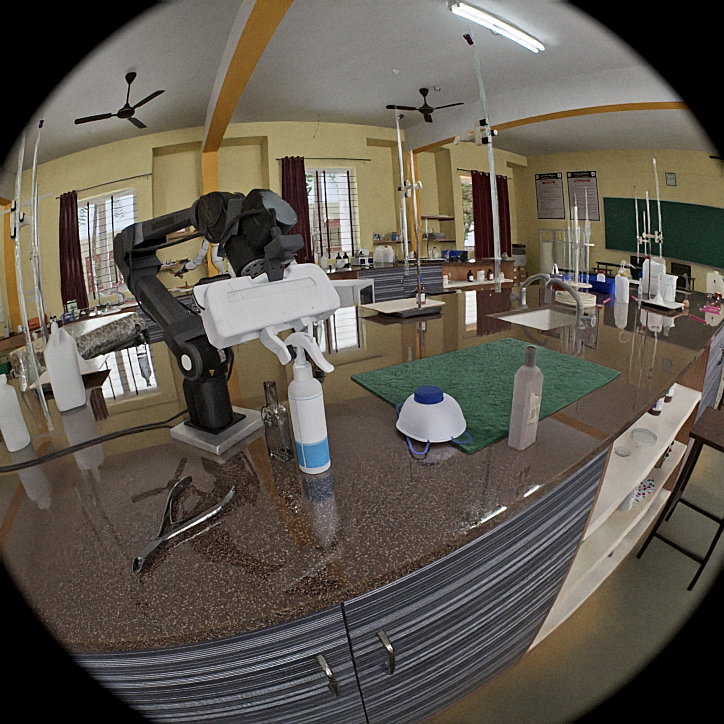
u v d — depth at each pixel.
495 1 1.811
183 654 0.260
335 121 5.672
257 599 0.295
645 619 0.790
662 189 4.975
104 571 0.294
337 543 0.374
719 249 4.130
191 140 4.763
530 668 0.792
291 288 0.495
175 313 0.595
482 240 7.847
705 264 4.543
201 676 0.277
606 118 4.097
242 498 0.453
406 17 2.297
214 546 0.363
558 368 0.814
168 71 2.644
